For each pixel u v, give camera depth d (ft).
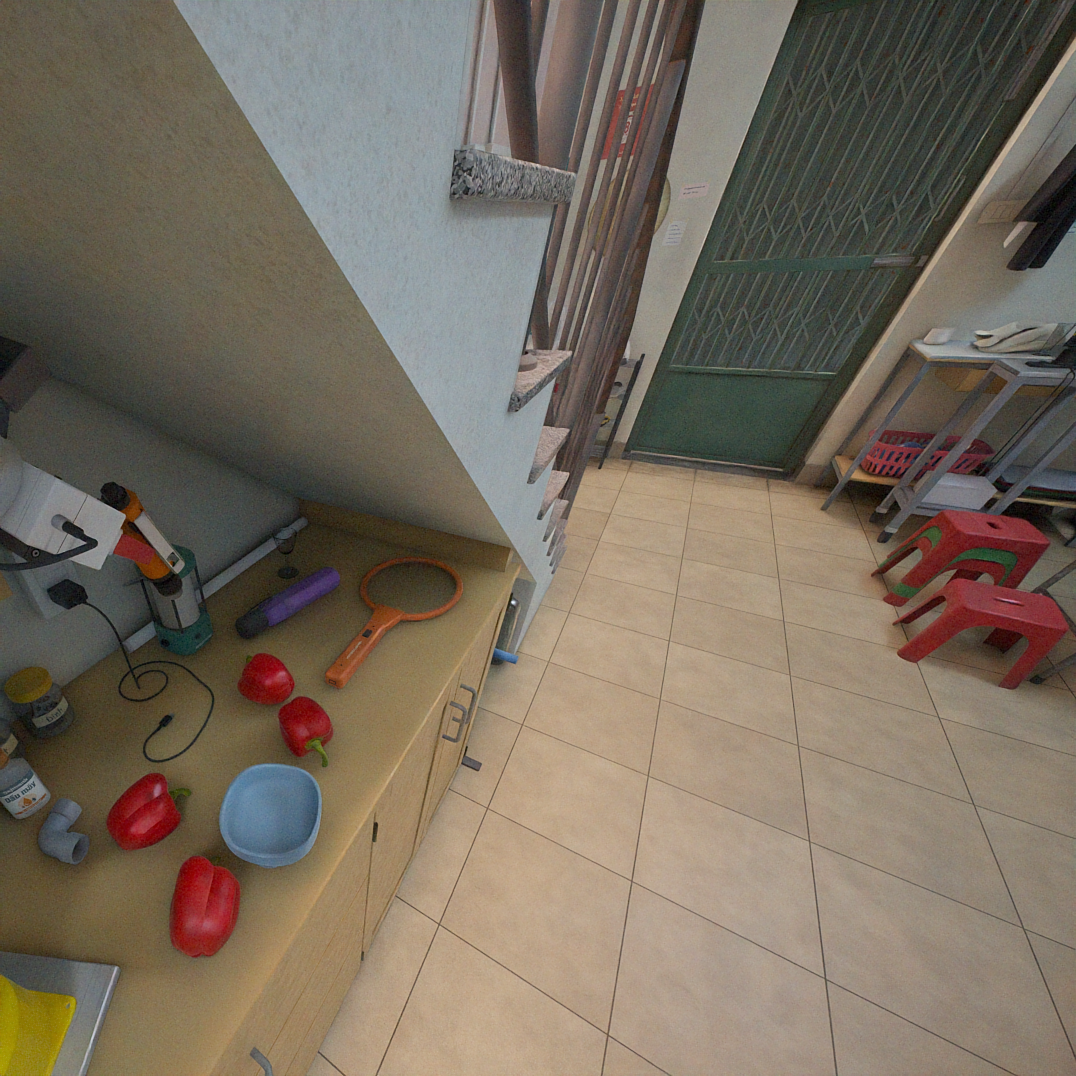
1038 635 5.283
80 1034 1.450
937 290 7.877
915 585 6.625
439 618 2.988
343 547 3.761
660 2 7.873
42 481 1.099
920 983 3.550
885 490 9.454
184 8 0.414
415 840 3.986
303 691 2.570
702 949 3.799
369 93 0.633
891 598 6.878
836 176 12.669
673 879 4.213
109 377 1.806
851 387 9.137
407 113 0.713
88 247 0.868
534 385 1.846
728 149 8.294
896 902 3.969
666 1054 3.335
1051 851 4.200
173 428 2.501
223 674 2.713
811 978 3.613
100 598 2.733
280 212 0.625
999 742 5.063
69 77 0.514
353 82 0.604
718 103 8.092
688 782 4.926
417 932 4.015
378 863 2.727
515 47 1.181
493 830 4.659
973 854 4.221
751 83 7.804
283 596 2.978
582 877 4.273
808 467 9.903
